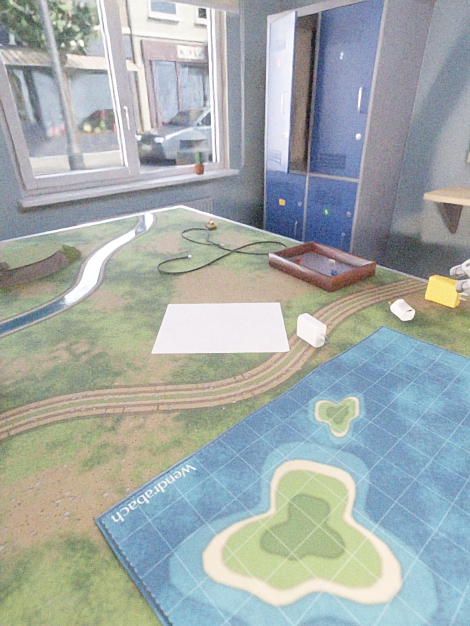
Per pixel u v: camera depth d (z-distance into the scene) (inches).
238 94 109.08
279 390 26.15
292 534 17.29
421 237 97.42
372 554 16.47
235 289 40.55
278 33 87.58
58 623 14.67
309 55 102.11
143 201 102.29
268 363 28.90
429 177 91.31
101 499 19.13
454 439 21.92
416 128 90.06
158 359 29.65
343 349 30.32
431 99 85.83
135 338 32.40
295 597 15.11
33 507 18.85
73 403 25.41
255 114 115.34
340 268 44.13
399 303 34.32
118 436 22.78
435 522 17.67
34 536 17.59
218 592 15.31
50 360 29.81
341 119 84.79
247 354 30.00
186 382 27.12
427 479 19.66
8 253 47.03
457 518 17.82
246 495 19.06
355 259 44.05
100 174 93.81
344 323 33.88
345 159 87.17
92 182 94.11
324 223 97.61
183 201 109.77
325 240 99.12
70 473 20.54
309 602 14.96
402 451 21.25
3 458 21.53
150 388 26.61
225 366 28.68
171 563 16.26
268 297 38.72
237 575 15.84
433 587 15.35
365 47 76.09
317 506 18.45
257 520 17.90
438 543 16.85
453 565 16.08
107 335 32.91
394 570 15.90
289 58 84.16
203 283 42.09
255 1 102.32
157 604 14.94
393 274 43.24
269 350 30.38
